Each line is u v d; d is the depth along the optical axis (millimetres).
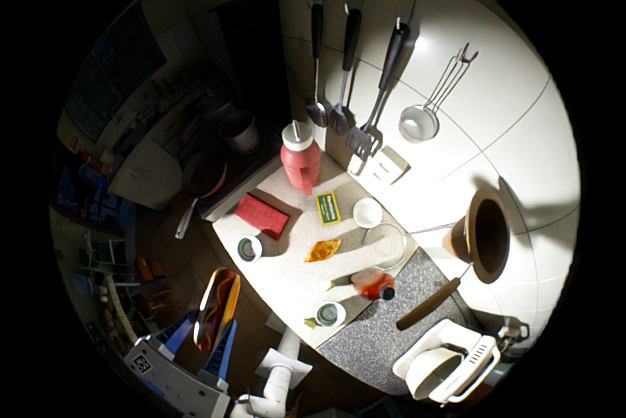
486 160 151
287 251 490
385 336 376
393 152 324
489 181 161
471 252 114
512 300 135
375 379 301
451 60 98
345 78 255
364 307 421
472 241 118
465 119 149
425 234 418
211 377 60
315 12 158
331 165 593
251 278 458
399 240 493
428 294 418
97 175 1355
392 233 502
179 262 1225
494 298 215
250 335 1016
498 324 186
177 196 1478
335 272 465
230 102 533
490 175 155
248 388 716
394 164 312
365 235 497
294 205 542
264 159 648
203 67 882
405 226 493
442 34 86
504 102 77
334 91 335
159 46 487
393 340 367
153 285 1095
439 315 380
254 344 983
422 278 441
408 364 293
